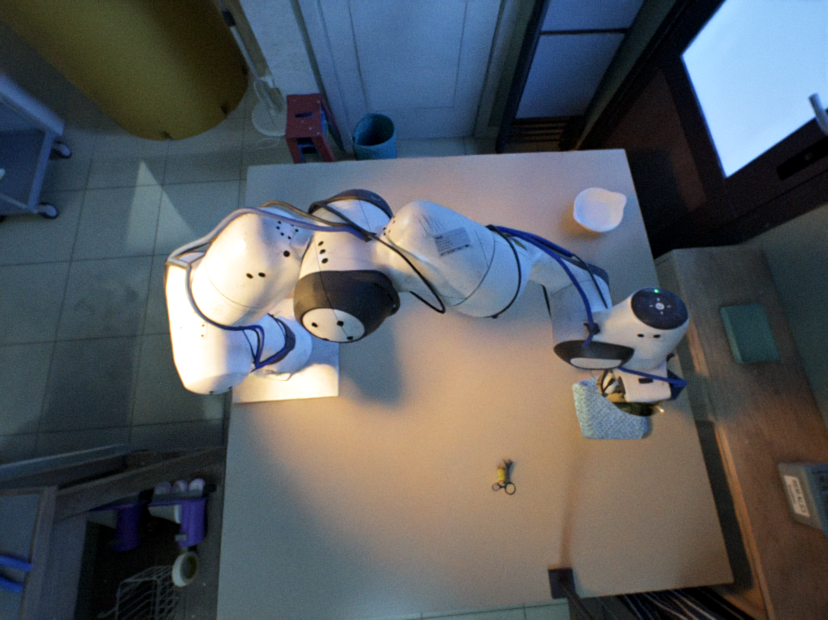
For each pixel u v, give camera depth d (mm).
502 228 408
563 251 504
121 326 1690
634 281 942
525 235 420
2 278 1744
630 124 1495
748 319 914
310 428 831
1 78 1676
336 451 818
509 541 775
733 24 1022
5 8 1278
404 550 767
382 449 821
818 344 855
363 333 355
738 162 1043
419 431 833
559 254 493
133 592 1280
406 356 879
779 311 925
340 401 848
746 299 932
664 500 802
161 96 1713
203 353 479
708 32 1107
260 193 993
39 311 1703
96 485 839
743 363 886
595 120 1762
